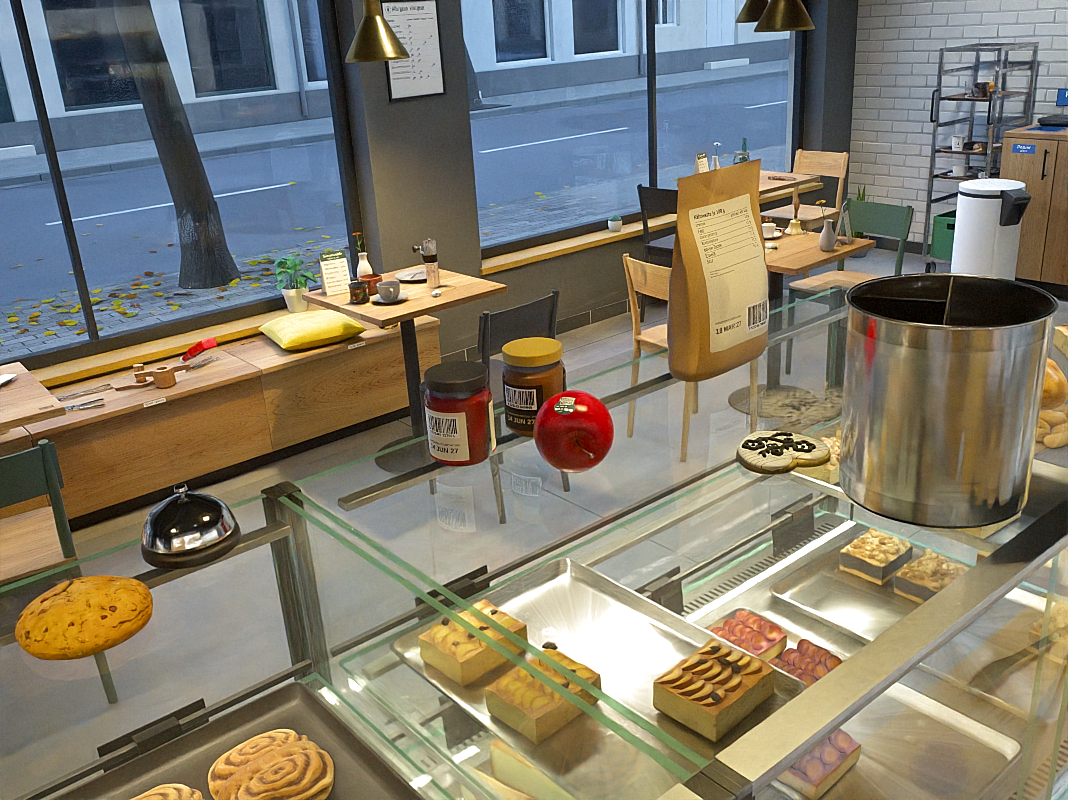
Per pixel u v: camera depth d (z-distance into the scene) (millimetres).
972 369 789
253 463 4275
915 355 801
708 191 1154
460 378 978
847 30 6811
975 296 914
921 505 842
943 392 801
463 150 5037
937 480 829
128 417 3830
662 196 5513
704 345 1177
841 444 914
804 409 1103
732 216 1192
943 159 6663
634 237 5980
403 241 4942
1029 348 793
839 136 7052
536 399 1043
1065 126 5786
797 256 4150
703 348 1178
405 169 4848
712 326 1171
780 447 982
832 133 6991
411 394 4174
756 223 1224
